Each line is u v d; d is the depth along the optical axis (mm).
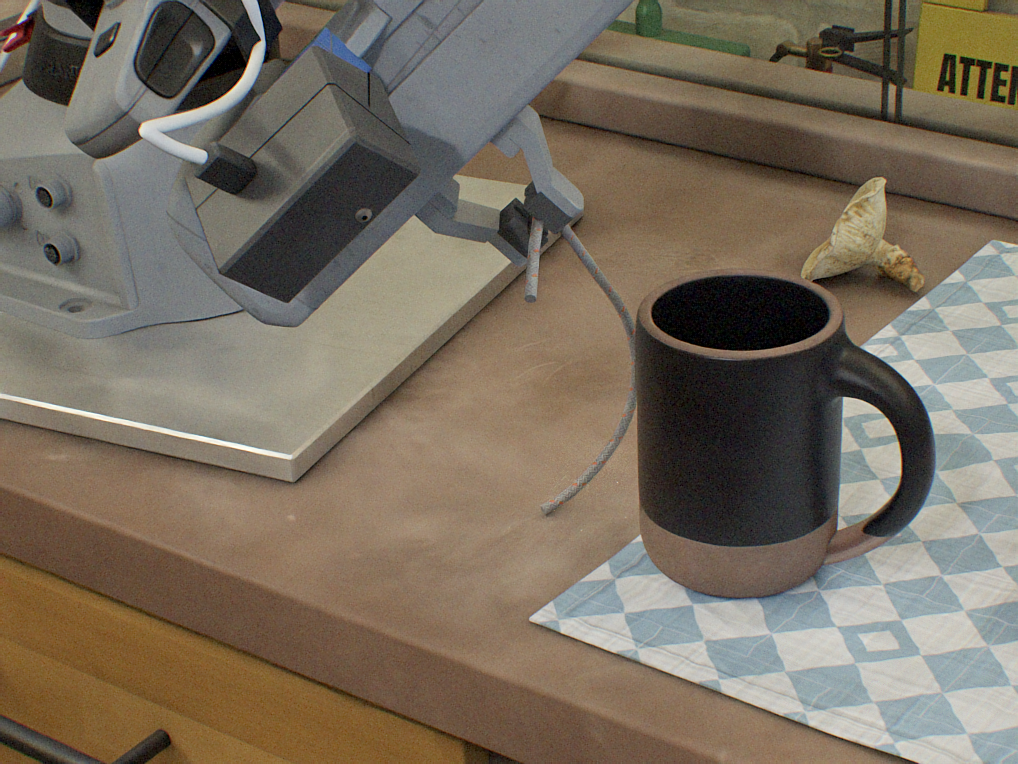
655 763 853
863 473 1004
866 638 891
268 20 793
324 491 1013
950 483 993
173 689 1059
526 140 845
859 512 975
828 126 1293
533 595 932
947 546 948
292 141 718
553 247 1235
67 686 1111
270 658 965
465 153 841
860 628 897
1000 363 1091
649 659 884
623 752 860
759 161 1322
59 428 1068
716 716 853
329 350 1103
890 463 1011
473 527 981
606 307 1166
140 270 1124
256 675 1017
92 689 1099
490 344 1135
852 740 833
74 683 1106
